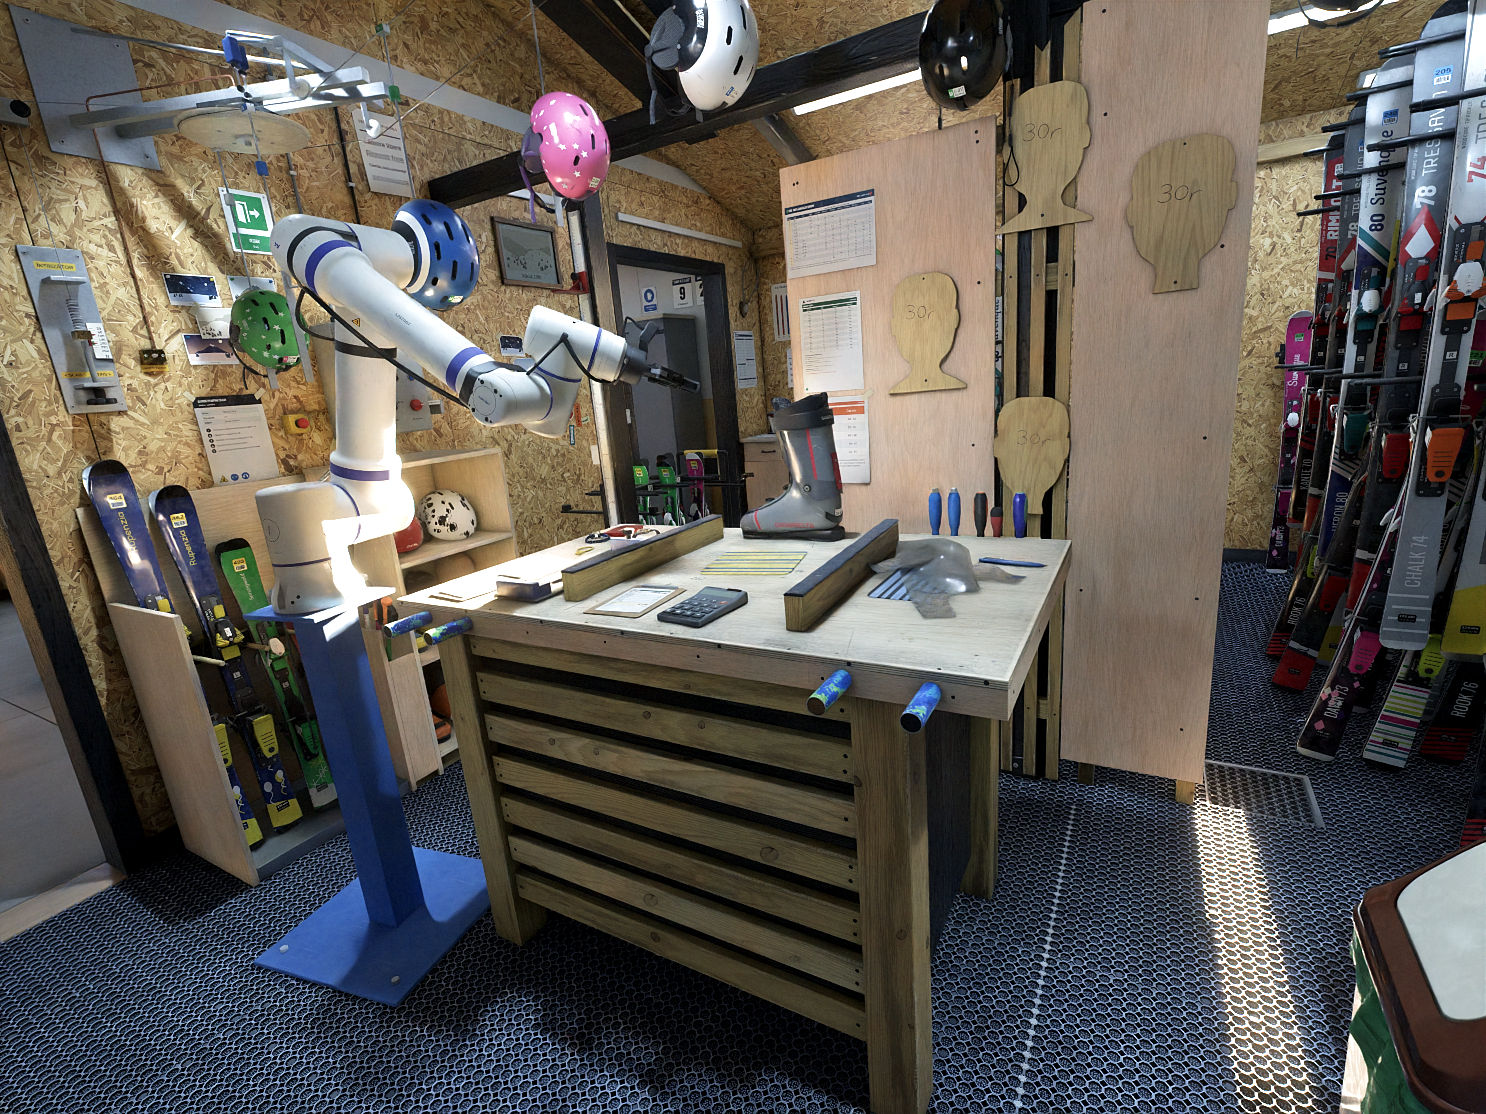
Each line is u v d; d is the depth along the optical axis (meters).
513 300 3.405
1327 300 3.080
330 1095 1.441
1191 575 1.910
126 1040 1.613
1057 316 1.911
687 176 4.578
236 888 2.108
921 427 2.172
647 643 1.249
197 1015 1.663
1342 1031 1.388
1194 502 1.863
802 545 1.779
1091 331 1.880
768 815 1.304
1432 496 1.830
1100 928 1.684
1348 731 2.411
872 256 2.109
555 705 1.495
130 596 2.154
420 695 2.550
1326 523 2.637
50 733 3.327
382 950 1.795
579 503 3.872
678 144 4.226
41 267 1.964
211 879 2.161
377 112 2.776
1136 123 1.720
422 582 2.739
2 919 2.053
